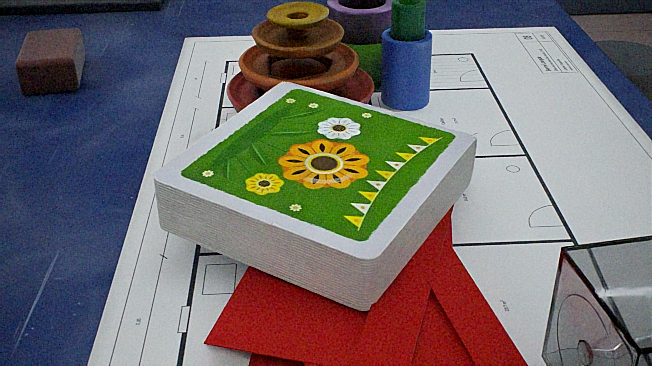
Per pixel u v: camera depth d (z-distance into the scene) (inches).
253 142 20.38
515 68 30.52
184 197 18.56
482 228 21.19
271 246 17.80
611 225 21.23
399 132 20.97
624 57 96.75
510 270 19.60
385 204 18.17
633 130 25.95
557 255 20.11
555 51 31.96
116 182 23.53
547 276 19.37
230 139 20.48
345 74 24.79
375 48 28.96
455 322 16.95
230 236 18.41
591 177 23.40
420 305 17.46
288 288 18.21
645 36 129.26
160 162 24.52
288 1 37.91
